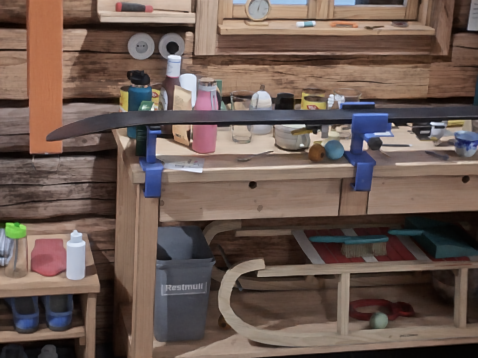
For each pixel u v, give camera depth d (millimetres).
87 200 3715
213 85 3232
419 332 3684
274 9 3688
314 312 3828
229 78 3673
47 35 3269
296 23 3625
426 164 3342
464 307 3703
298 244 3978
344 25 3665
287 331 3690
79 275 3411
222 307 3489
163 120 3104
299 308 3848
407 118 3278
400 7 3794
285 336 3565
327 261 3614
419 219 3908
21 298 3635
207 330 3660
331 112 3277
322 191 3353
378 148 3198
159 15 3427
